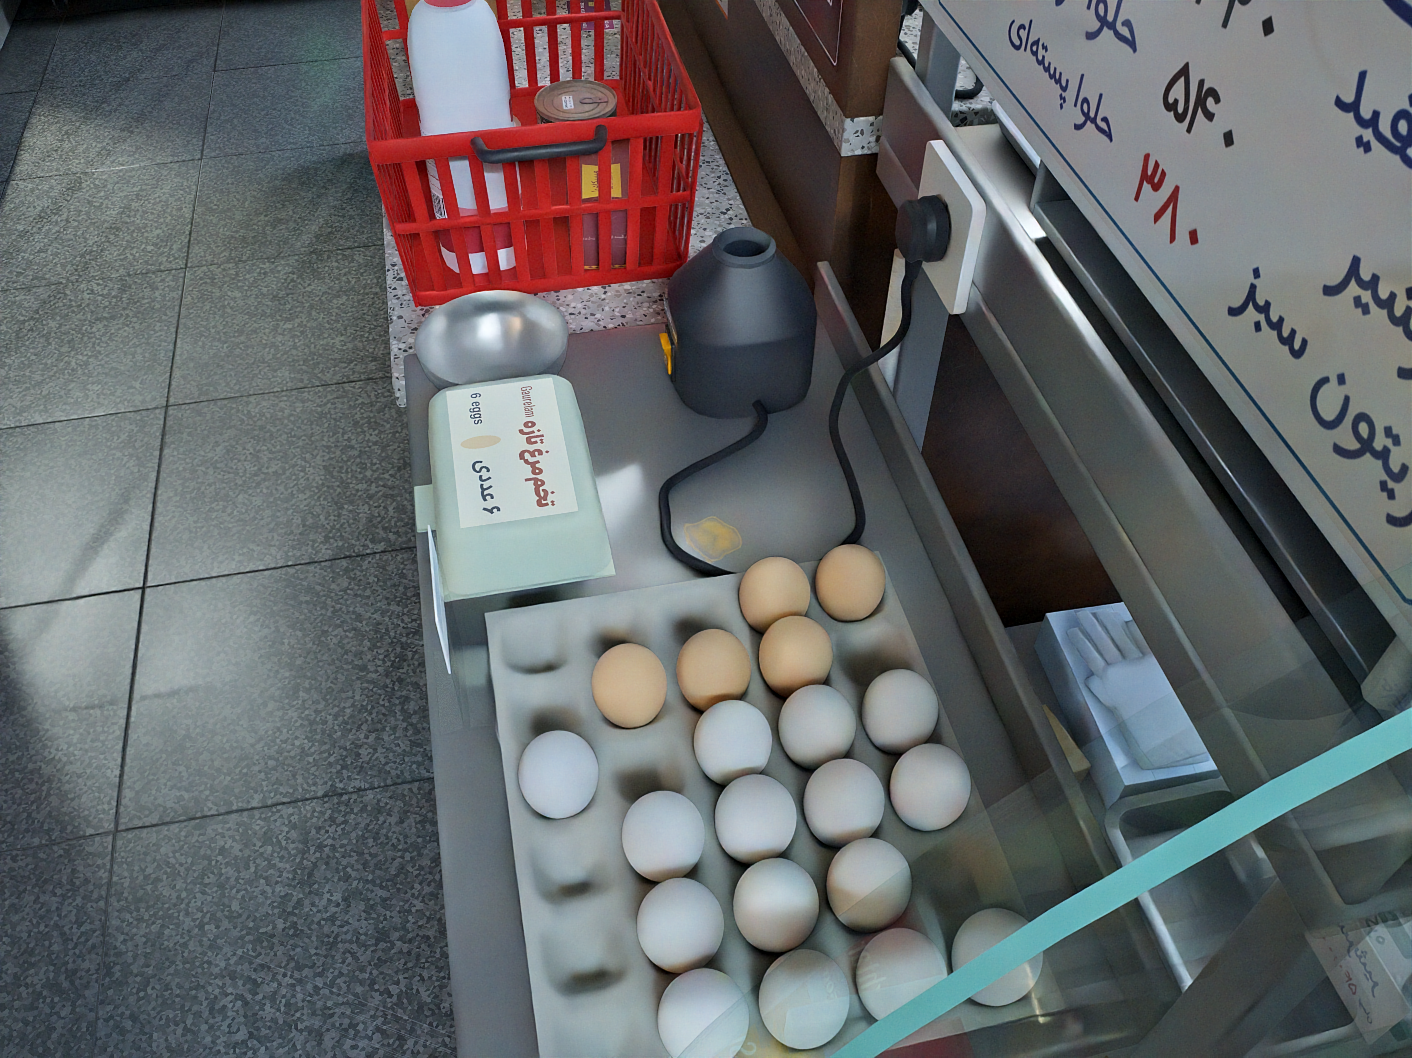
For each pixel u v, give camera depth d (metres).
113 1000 1.330
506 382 0.795
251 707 1.600
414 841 1.473
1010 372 0.729
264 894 1.422
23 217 2.374
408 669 1.647
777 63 1.110
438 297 1.059
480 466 0.741
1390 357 0.421
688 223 1.053
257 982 1.350
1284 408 0.485
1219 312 0.519
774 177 1.185
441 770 0.679
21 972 1.348
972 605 0.726
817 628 0.678
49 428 1.959
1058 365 0.665
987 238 0.732
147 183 2.462
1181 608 0.576
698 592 0.738
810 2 0.942
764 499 0.827
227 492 1.868
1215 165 0.505
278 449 1.934
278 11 3.011
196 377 2.050
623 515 0.815
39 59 2.831
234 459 1.917
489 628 0.713
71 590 1.729
